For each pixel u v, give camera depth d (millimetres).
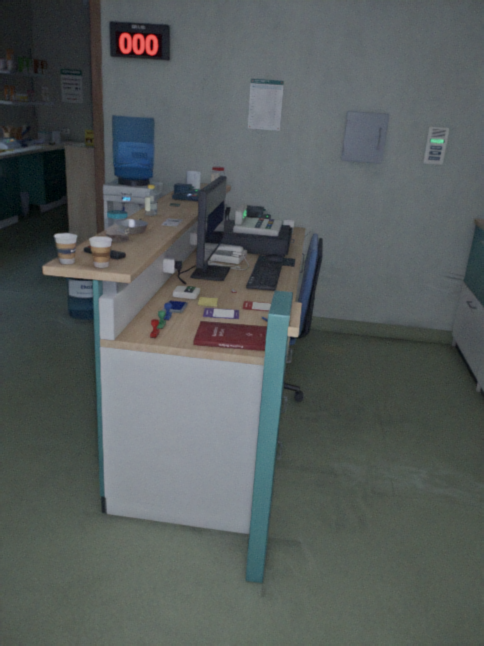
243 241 3151
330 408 3138
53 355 3527
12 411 2899
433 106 3585
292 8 3490
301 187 3865
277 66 3616
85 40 7689
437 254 3911
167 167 3932
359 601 1932
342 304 4125
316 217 3925
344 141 3650
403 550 2168
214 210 2608
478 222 3681
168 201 3173
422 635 1825
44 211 7470
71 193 5641
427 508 2405
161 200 3188
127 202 3720
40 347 3622
